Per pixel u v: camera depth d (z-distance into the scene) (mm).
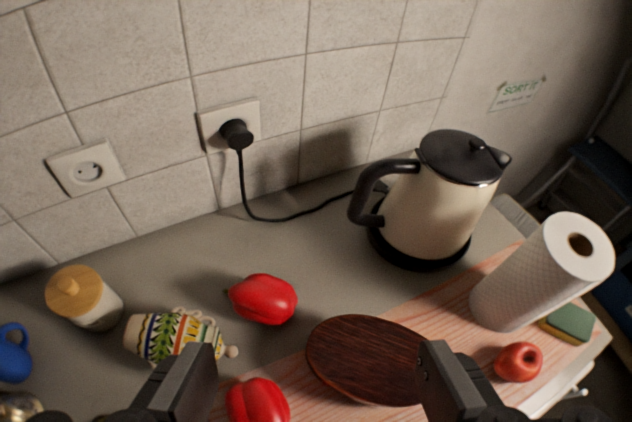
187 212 609
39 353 442
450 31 524
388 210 558
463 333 515
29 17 246
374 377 415
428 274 582
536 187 1679
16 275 511
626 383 1195
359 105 586
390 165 454
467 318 531
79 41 298
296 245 606
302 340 501
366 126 642
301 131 577
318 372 417
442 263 576
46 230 476
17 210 419
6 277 501
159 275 553
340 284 564
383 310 538
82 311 411
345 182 705
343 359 429
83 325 444
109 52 326
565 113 1075
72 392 413
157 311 513
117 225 549
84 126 383
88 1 268
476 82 691
